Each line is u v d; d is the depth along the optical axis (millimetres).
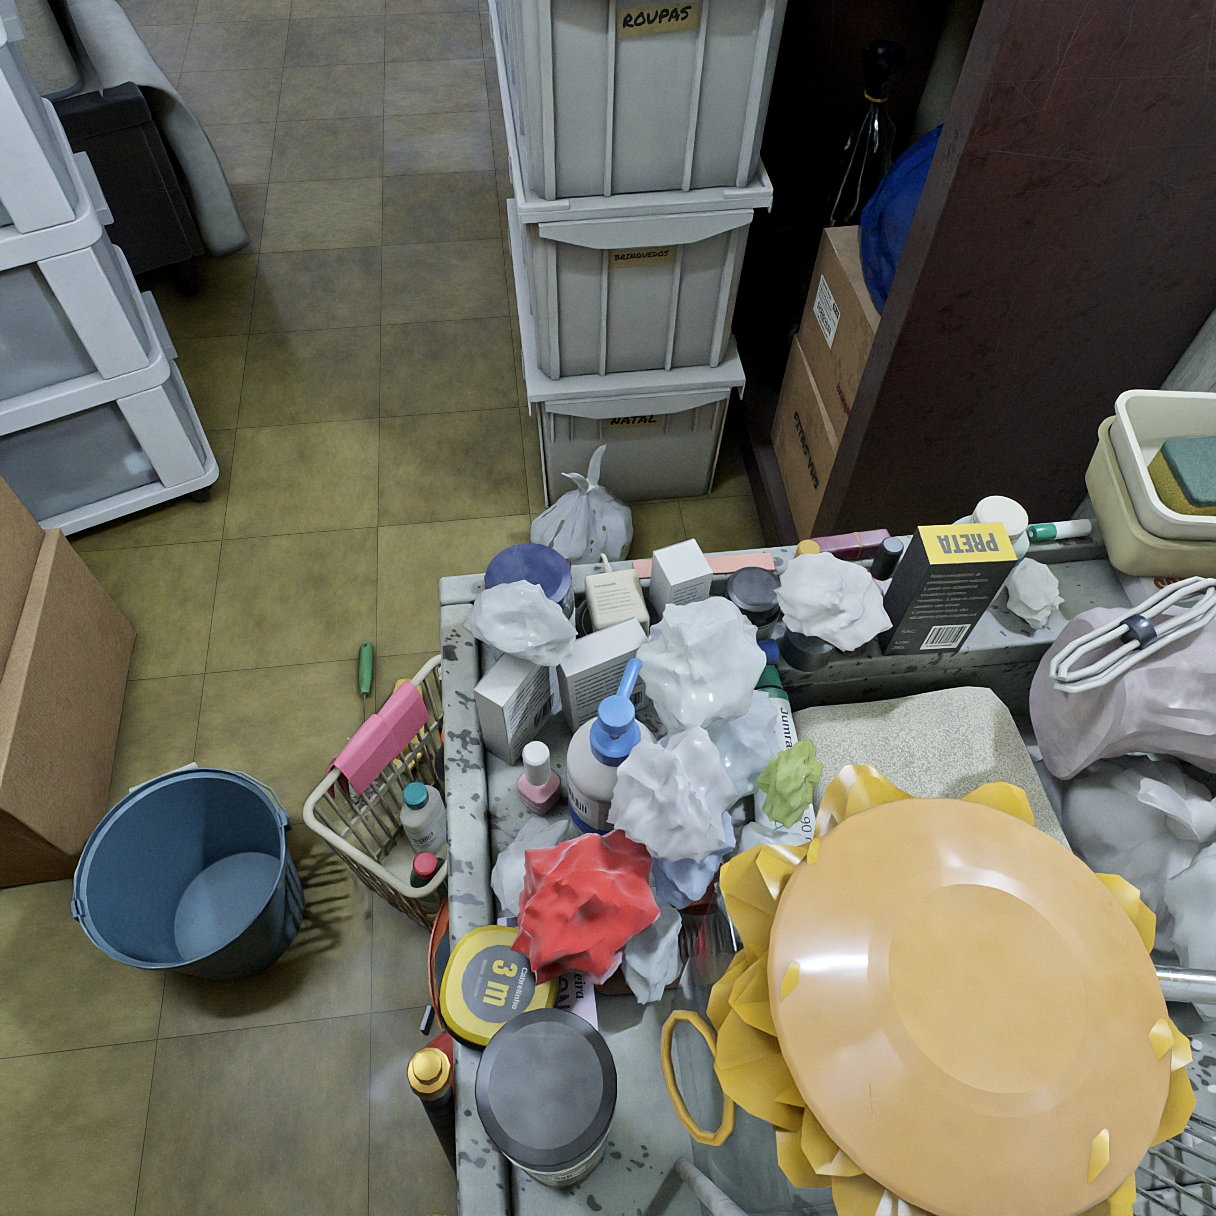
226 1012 1340
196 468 1761
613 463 1765
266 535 1816
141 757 1556
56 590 1415
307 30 2914
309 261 2284
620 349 1553
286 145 2561
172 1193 1218
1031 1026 278
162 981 1362
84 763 1442
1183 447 728
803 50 1654
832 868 309
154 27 2914
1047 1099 269
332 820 1499
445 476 1905
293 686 1633
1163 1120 297
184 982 1361
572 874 522
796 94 1718
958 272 1020
